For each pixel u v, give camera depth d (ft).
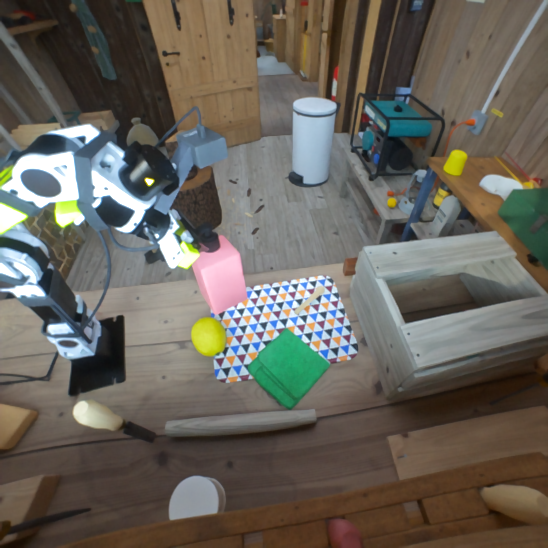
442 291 2.421
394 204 5.303
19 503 1.361
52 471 1.550
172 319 2.251
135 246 6.832
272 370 1.949
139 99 8.834
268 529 0.981
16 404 1.789
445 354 1.436
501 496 0.940
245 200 7.958
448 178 3.629
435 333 1.518
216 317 2.252
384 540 0.957
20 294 1.286
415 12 7.987
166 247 1.304
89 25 7.109
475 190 3.463
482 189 3.485
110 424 1.160
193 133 1.246
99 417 1.069
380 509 1.014
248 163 9.292
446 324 1.553
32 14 6.666
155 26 6.562
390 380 1.750
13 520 1.325
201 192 6.233
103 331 1.949
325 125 7.026
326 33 9.636
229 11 7.027
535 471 1.090
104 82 8.267
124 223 1.156
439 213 4.454
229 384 1.922
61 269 5.889
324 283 2.468
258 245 6.815
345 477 1.548
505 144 4.018
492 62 4.053
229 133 9.664
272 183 8.499
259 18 22.188
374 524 0.985
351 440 1.683
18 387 1.861
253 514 1.008
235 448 1.655
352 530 0.794
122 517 1.419
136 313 2.282
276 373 1.937
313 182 8.339
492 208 3.220
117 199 1.040
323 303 2.337
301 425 1.748
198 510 1.268
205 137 1.200
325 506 1.024
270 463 1.602
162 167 1.065
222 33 7.321
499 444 1.608
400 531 0.974
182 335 2.161
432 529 0.976
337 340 2.124
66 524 1.408
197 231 1.561
